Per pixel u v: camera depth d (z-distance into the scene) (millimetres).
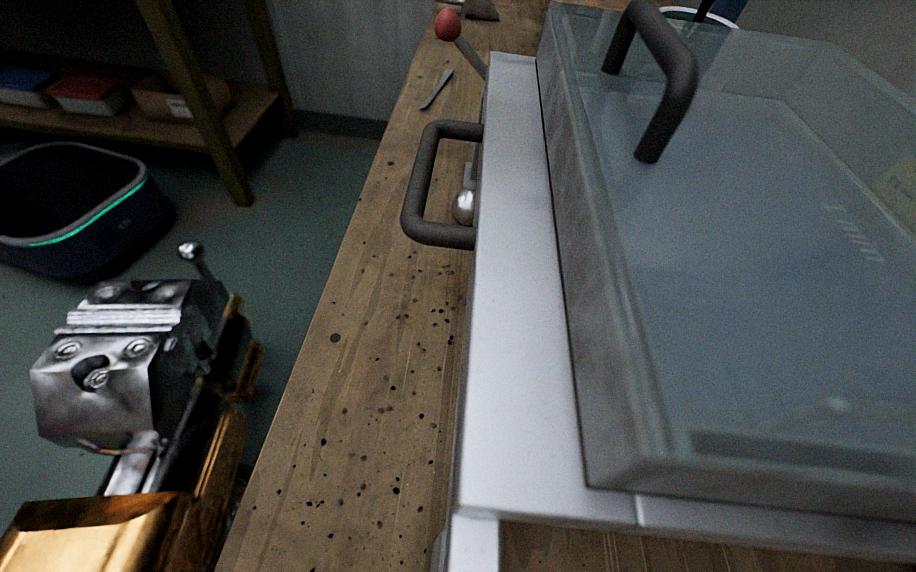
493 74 328
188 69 1175
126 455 673
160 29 1083
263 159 1833
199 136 1498
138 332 631
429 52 725
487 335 163
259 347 1008
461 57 726
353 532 242
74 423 586
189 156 1790
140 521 567
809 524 129
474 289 179
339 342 324
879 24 532
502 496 125
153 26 1078
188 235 1487
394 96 1832
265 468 259
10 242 1085
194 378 720
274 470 259
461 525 139
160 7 1045
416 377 311
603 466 117
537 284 184
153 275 1355
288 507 246
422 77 655
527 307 174
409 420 289
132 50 1760
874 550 127
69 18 1672
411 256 394
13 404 1046
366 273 374
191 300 713
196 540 714
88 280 1264
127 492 639
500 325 167
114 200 1231
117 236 1274
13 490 926
